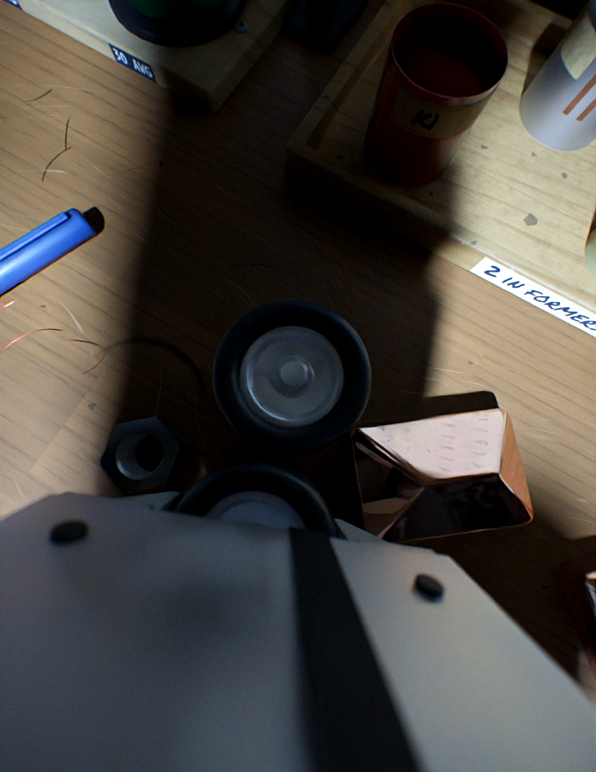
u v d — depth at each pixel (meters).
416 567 0.072
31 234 0.142
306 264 0.163
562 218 0.167
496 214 0.166
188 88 0.169
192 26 0.166
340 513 0.142
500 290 0.165
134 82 0.179
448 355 0.157
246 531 0.073
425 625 0.053
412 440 0.130
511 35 0.188
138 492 0.140
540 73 0.165
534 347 0.160
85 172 0.167
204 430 0.146
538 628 0.137
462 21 0.135
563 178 0.172
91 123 0.173
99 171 0.168
